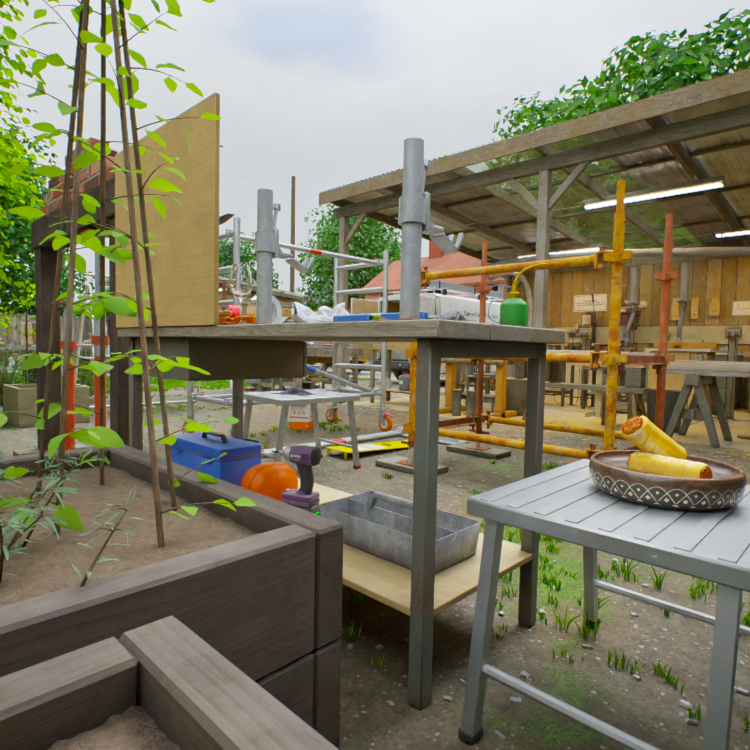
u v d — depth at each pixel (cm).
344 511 170.0
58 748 50.9
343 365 539.7
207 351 193.8
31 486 142.3
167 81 129.4
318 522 102.1
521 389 645.5
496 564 110.0
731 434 534.1
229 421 115.0
